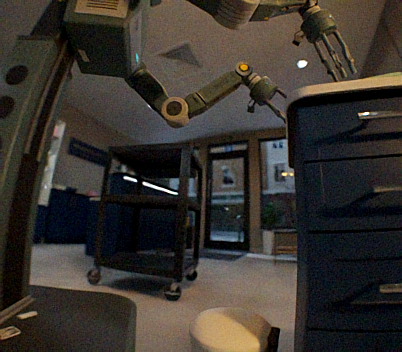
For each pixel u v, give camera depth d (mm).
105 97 3253
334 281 274
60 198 2916
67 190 3142
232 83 698
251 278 1752
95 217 2369
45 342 253
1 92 333
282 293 1295
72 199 3073
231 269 2153
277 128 4125
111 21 413
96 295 513
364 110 312
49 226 2690
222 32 2000
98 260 1278
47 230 2652
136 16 446
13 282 328
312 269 294
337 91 322
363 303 248
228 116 3799
